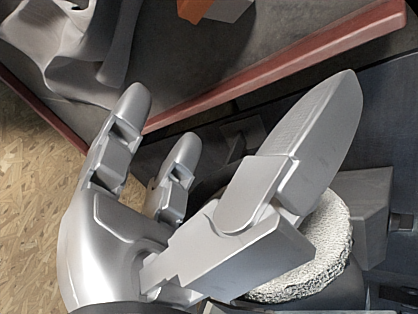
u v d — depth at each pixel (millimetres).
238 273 66
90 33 189
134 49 242
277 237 55
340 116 60
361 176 289
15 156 440
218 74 224
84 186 123
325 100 58
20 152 445
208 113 853
